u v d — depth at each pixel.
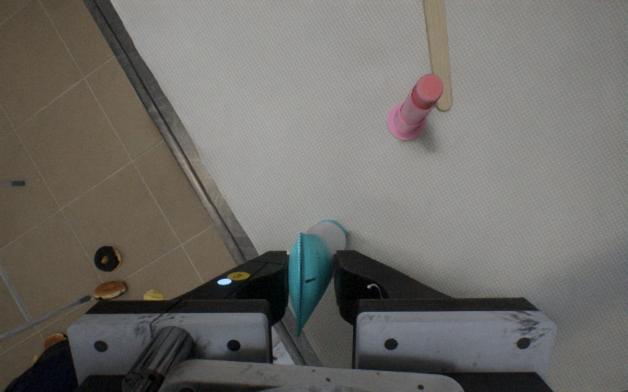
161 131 0.237
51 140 1.178
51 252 1.207
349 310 0.127
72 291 1.206
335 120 0.216
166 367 0.062
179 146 0.238
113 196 1.160
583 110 0.196
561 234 0.203
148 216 1.146
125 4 0.232
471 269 0.212
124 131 1.139
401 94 0.211
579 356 0.206
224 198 0.231
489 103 0.204
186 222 1.129
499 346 0.073
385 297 0.108
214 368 0.057
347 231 0.222
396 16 0.208
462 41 0.204
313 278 0.127
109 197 1.162
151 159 1.132
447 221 0.212
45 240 1.208
